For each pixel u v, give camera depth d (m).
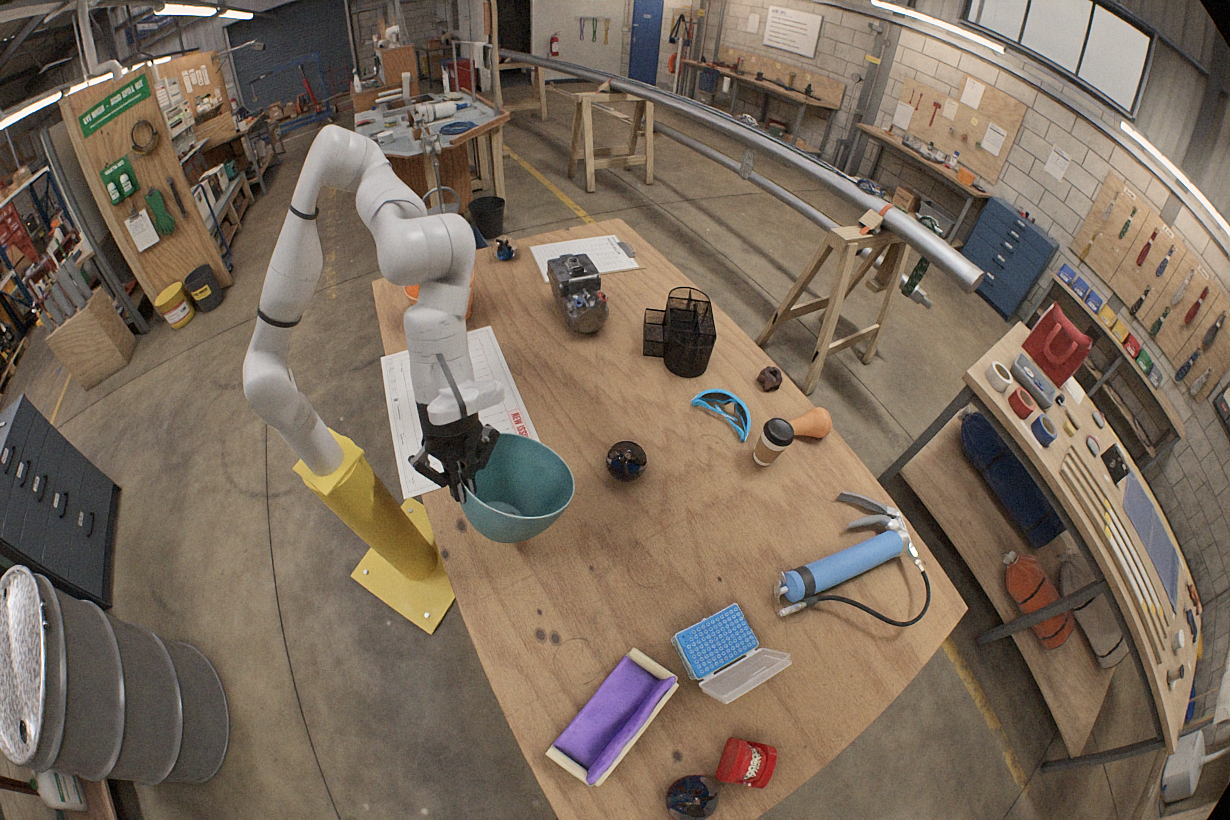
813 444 0.893
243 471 1.640
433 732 1.107
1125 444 1.932
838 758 1.037
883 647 0.612
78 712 0.358
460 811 0.946
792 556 0.733
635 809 0.469
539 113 5.208
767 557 0.733
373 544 1.114
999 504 1.435
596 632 0.649
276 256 0.529
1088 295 1.965
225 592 1.286
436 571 1.448
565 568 0.716
